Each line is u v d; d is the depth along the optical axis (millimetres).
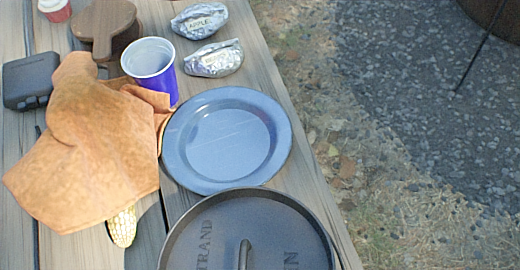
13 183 770
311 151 867
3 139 943
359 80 1936
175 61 1014
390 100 1874
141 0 1127
